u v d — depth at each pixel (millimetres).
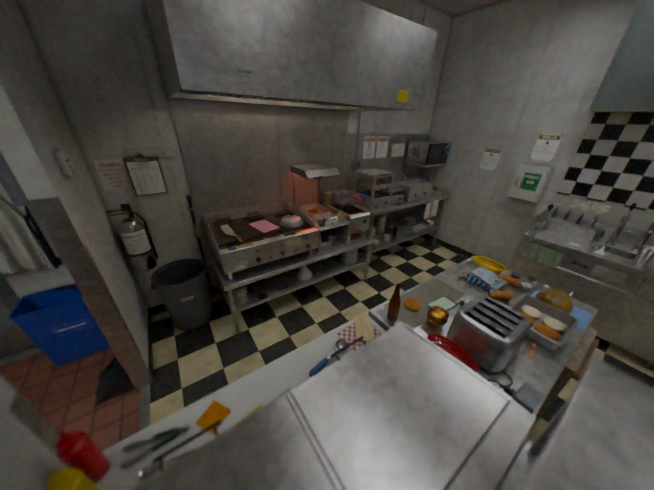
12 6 1283
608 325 2225
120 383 1745
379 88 1812
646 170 2212
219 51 1191
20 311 1771
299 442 693
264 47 1292
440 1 2829
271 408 784
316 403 796
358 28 1542
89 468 676
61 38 1498
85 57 1581
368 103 1809
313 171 2429
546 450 455
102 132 1761
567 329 1310
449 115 3533
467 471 625
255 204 2643
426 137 3845
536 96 2709
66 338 1898
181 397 1773
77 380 1857
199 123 2066
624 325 2140
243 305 2240
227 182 2386
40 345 1821
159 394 1786
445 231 4030
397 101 1961
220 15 1141
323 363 1054
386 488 597
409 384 852
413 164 3631
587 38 2313
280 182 2708
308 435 709
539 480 413
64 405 1697
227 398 930
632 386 573
